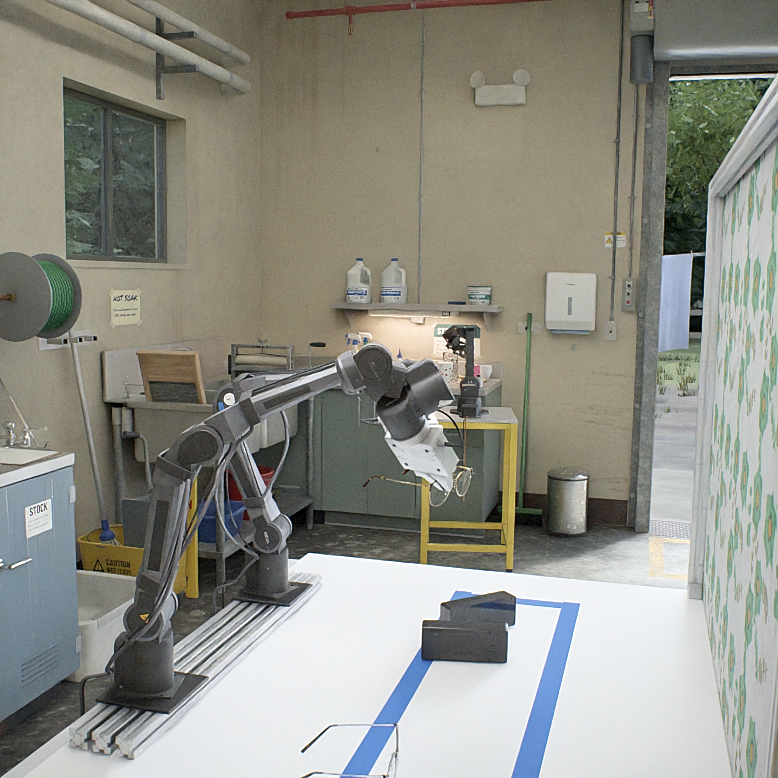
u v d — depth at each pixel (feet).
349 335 17.778
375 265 18.798
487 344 18.334
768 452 3.442
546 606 6.094
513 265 18.007
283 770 3.990
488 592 6.366
